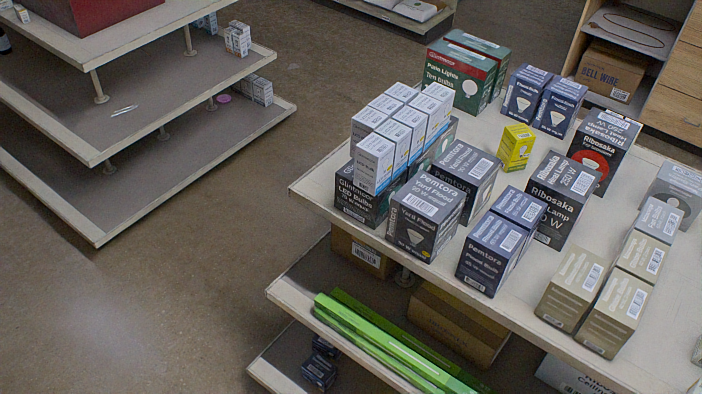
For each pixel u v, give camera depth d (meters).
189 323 2.043
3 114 2.662
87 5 1.818
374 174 1.158
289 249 2.321
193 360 1.936
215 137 2.597
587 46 3.299
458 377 1.367
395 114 1.228
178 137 2.586
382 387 1.739
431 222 1.132
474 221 1.320
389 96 1.286
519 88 1.554
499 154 1.461
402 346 1.389
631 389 1.018
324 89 3.185
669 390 1.020
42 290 2.113
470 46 1.608
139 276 2.185
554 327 1.114
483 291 1.165
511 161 1.421
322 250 1.684
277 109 2.776
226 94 2.835
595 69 3.017
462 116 1.625
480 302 1.152
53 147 2.499
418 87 1.725
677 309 1.157
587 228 1.319
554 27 3.889
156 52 2.470
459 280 1.191
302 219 2.447
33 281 2.141
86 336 1.981
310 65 3.366
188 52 2.456
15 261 2.206
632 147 1.556
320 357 1.724
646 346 1.090
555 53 3.618
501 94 1.717
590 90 3.105
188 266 2.233
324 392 1.715
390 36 3.671
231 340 2.001
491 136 1.562
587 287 1.046
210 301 2.117
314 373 1.684
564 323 1.096
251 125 2.674
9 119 2.636
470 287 1.179
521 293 1.174
